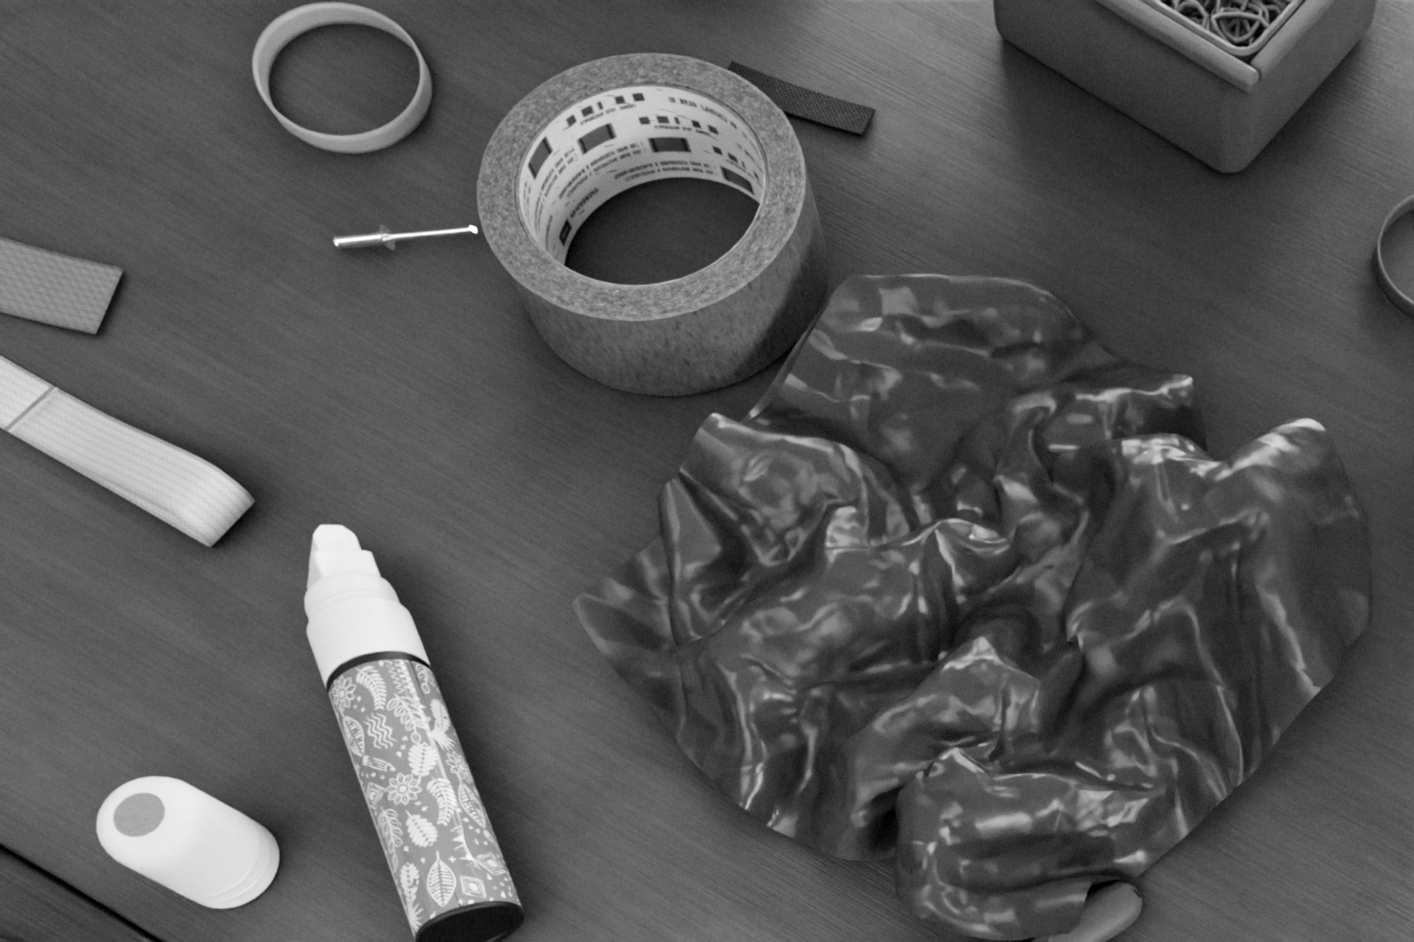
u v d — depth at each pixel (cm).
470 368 47.7
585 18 51.7
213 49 51.0
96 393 47.3
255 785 43.5
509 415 47.2
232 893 41.6
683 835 43.0
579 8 51.9
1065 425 43.1
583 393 47.4
